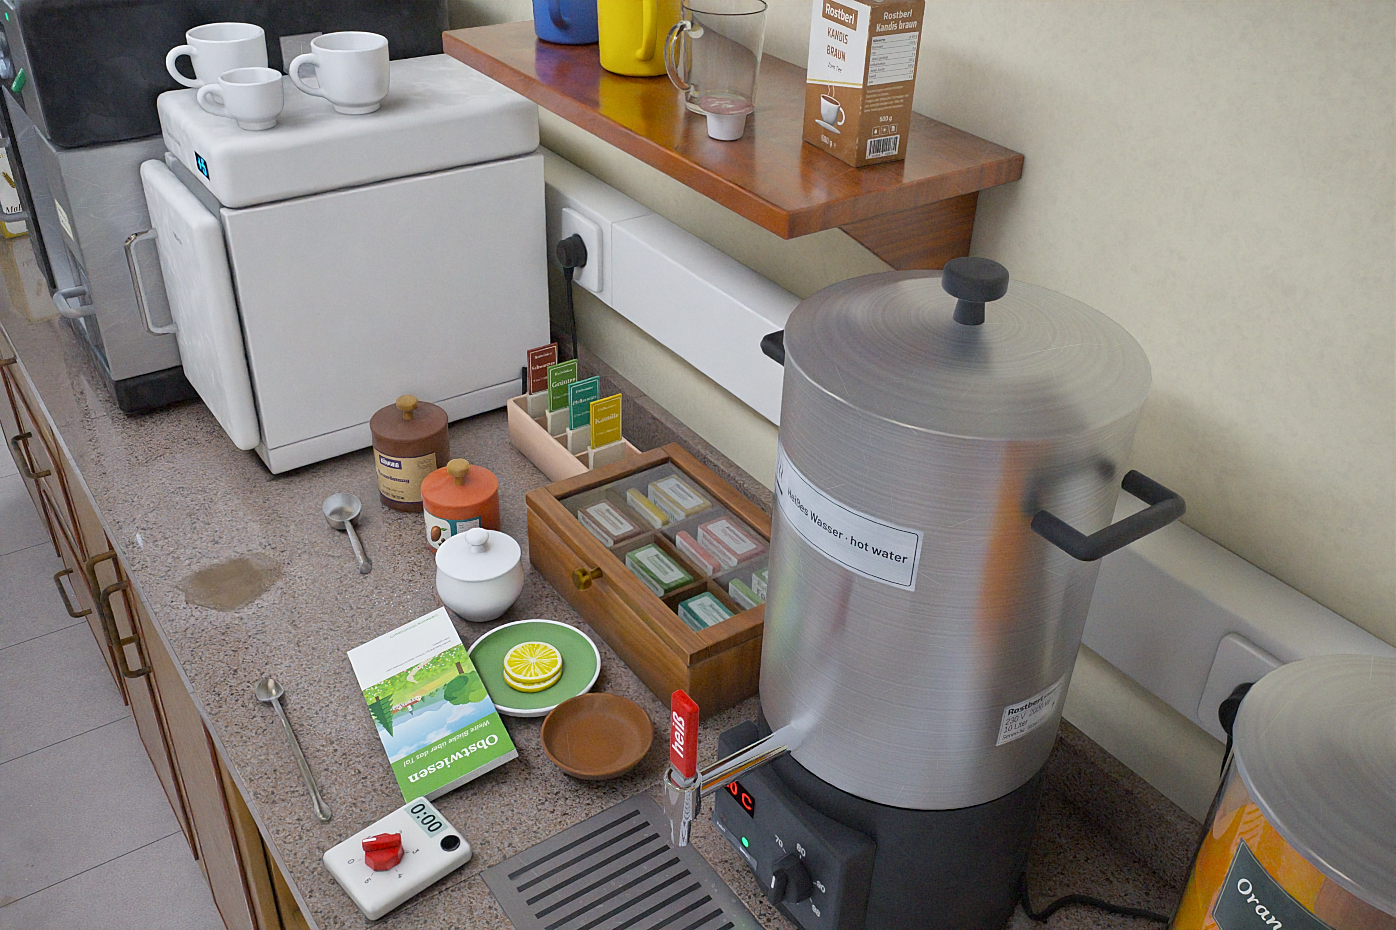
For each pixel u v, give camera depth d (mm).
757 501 1374
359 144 1334
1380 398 826
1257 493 924
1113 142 938
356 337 1439
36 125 1405
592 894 1000
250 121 1283
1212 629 913
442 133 1383
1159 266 936
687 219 1443
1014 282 861
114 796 2224
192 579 1312
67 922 2007
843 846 877
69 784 2244
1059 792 1105
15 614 2623
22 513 2920
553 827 1054
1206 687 922
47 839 2142
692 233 1443
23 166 1624
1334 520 880
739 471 1410
